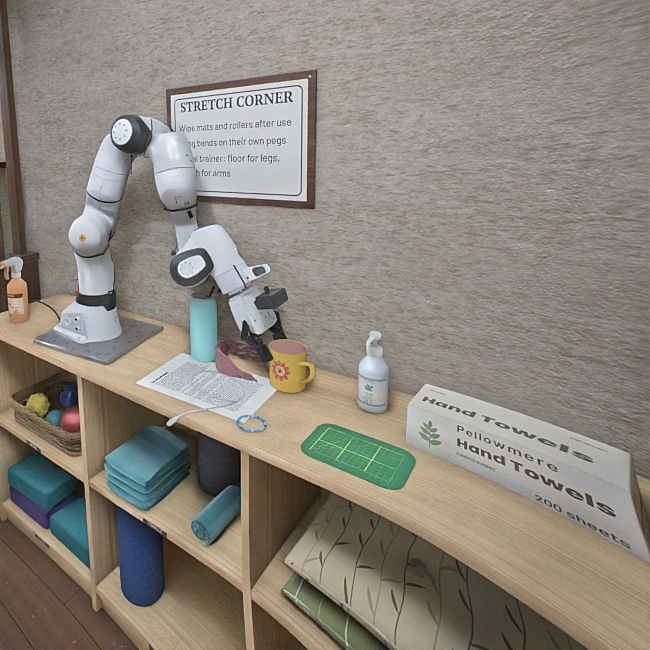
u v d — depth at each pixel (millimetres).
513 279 962
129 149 1290
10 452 1829
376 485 840
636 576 758
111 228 1474
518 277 957
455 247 1021
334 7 1119
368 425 1011
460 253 1016
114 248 1746
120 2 1563
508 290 970
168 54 1461
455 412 900
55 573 1599
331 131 1164
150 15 1487
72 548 1561
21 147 2055
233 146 1342
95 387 1396
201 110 1397
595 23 860
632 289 877
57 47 1805
